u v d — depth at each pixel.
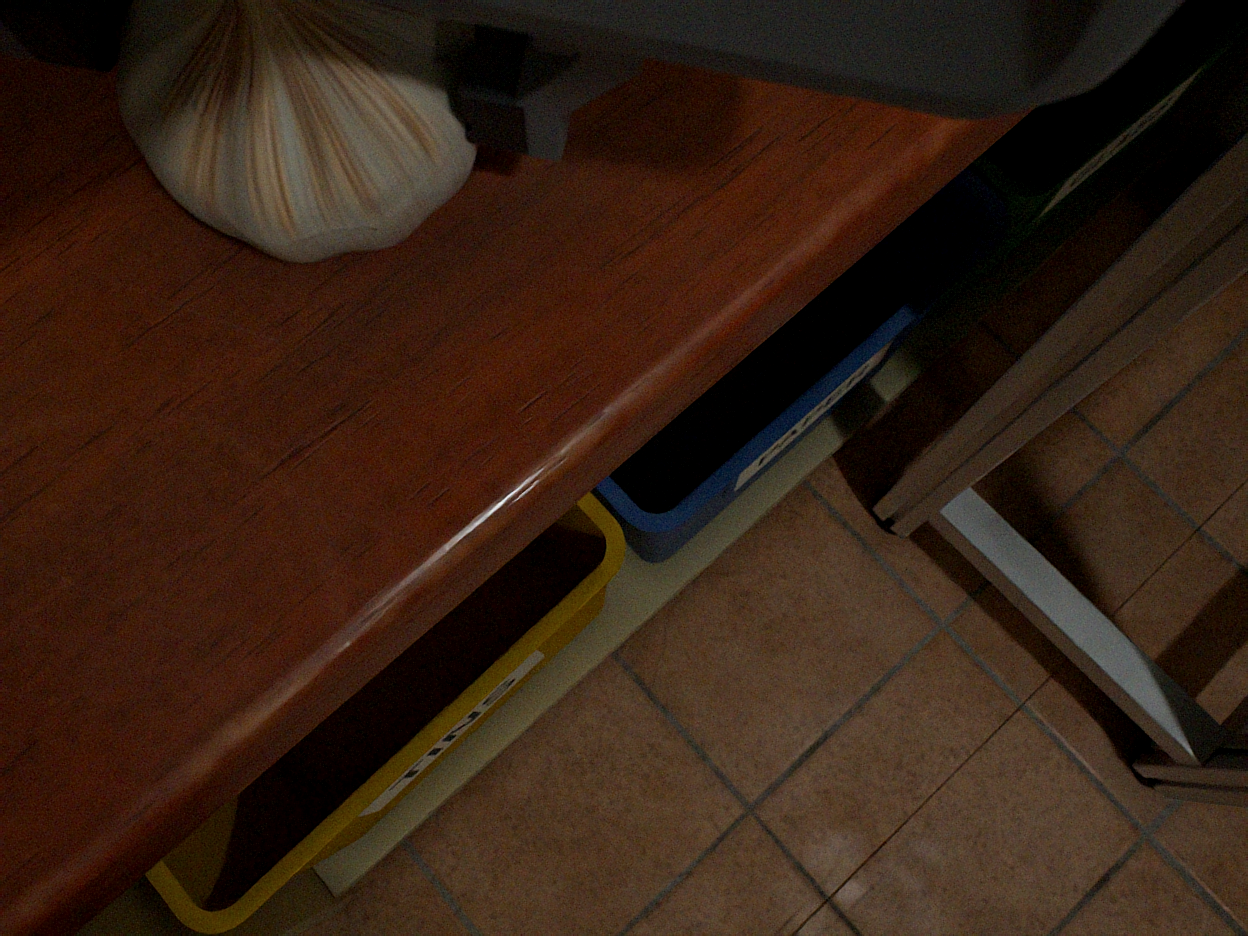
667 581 0.905
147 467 0.167
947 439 0.724
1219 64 0.920
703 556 0.911
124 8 0.156
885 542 0.973
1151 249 0.436
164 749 0.156
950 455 0.739
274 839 0.742
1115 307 0.483
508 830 0.909
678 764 0.922
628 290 0.175
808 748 0.925
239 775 0.169
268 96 0.141
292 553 0.163
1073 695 0.934
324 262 0.177
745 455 0.655
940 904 0.889
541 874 0.899
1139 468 0.990
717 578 0.966
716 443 0.880
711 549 0.912
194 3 0.142
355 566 0.163
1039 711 0.931
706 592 0.962
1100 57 0.092
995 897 0.890
